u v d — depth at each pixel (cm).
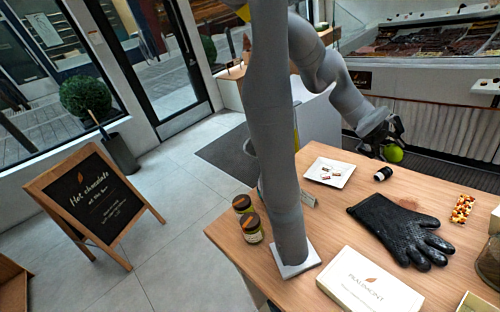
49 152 270.4
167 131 345.9
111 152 274.0
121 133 303.1
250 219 78.8
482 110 162.8
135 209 192.8
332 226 80.5
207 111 379.9
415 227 71.0
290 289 67.4
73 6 240.1
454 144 184.1
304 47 45.6
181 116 353.2
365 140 66.9
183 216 215.8
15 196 255.8
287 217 60.2
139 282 172.3
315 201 90.8
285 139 45.0
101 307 164.1
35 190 142.5
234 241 84.6
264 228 86.2
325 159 106.6
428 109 183.3
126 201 187.5
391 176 92.2
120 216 181.9
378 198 82.2
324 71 55.0
